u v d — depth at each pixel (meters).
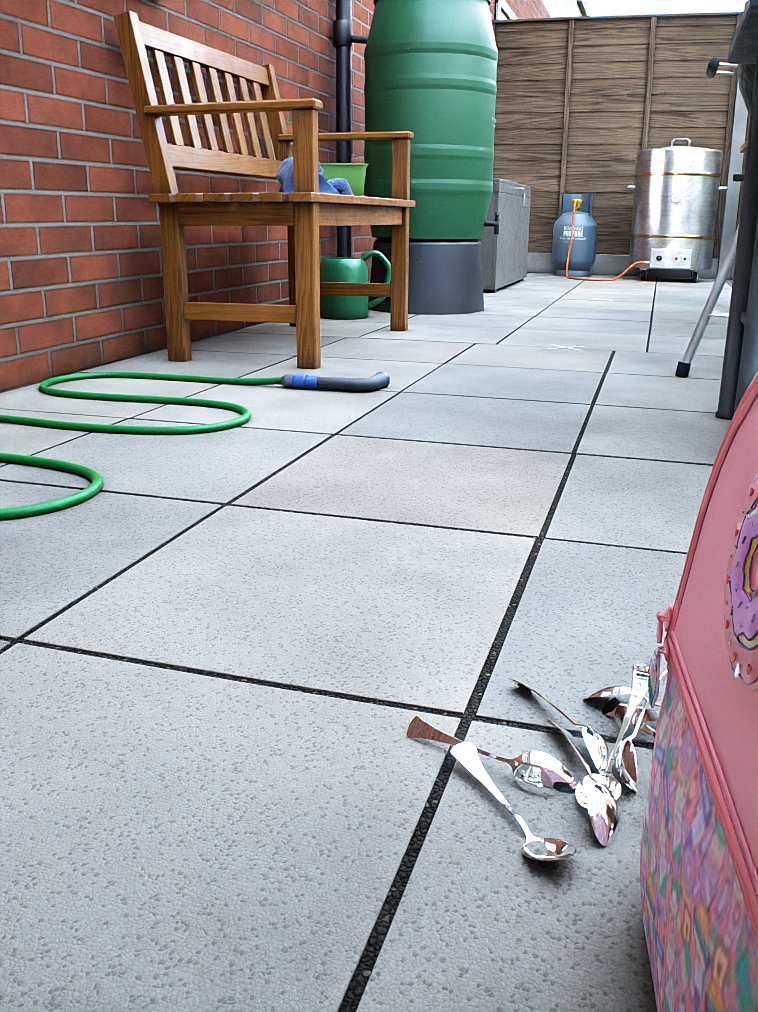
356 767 0.653
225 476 1.381
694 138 6.190
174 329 2.444
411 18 3.384
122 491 1.302
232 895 0.526
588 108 6.333
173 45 2.435
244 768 0.650
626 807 0.608
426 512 1.220
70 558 1.045
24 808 0.600
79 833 0.577
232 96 2.764
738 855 0.304
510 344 2.856
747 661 0.323
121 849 0.563
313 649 0.830
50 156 2.110
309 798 0.617
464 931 0.500
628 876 0.543
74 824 0.586
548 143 6.484
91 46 2.209
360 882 0.538
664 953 0.398
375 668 0.796
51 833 0.576
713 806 0.352
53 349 2.202
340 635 0.858
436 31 3.373
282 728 0.702
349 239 3.961
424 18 3.372
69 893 0.524
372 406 1.899
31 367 2.129
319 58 3.633
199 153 2.517
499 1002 0.453
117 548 1.078
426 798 0.618
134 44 2.236
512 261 5.284
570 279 6.055
